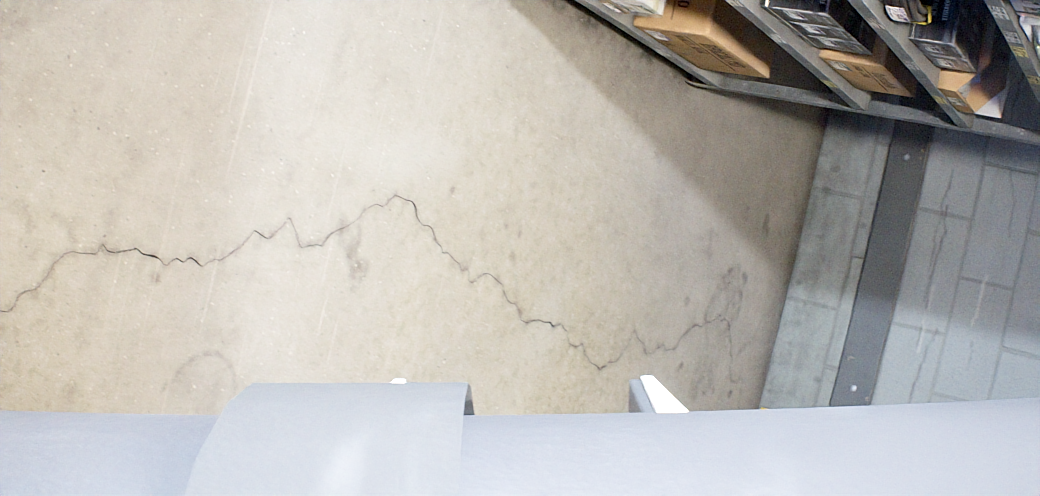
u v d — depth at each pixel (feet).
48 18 5.543
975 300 13.216
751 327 13.681
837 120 14.361
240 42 6.638
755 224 13.181
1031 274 12.905
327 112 7.346
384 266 8.098
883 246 13.743
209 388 6.968
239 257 6.975
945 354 13.319
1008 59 9.041
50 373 5.976
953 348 13.279
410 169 8.120
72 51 5.708
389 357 8.334
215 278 6.847
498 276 9.242
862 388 13.651
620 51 10.074
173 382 6.720
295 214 7.295
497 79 8.726
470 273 8.932
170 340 6.645
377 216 7.936
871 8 7.078
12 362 5.759
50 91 5.649
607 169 10.277
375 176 7.839
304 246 7.417
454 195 8.582
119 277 6.255
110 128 6.011
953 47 7.696
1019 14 6.498
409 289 8.371
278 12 6.829
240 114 6.755
